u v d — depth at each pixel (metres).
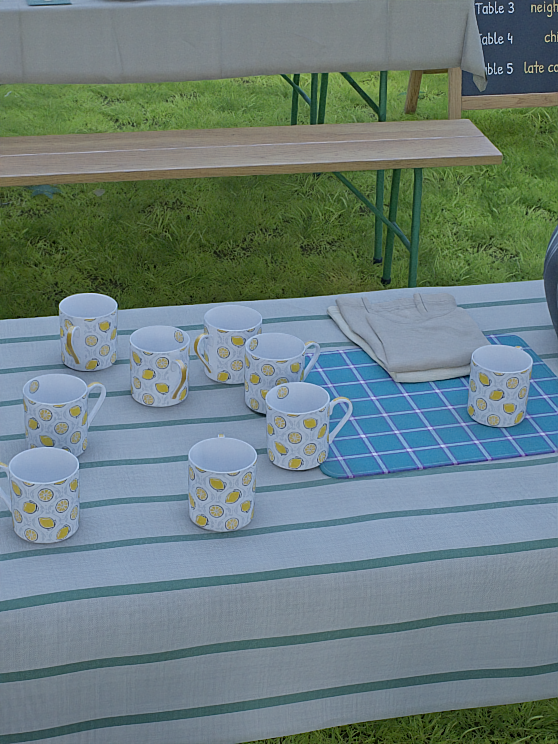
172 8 3.924
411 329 2.328
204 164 3.790
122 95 5.605
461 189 4.942
